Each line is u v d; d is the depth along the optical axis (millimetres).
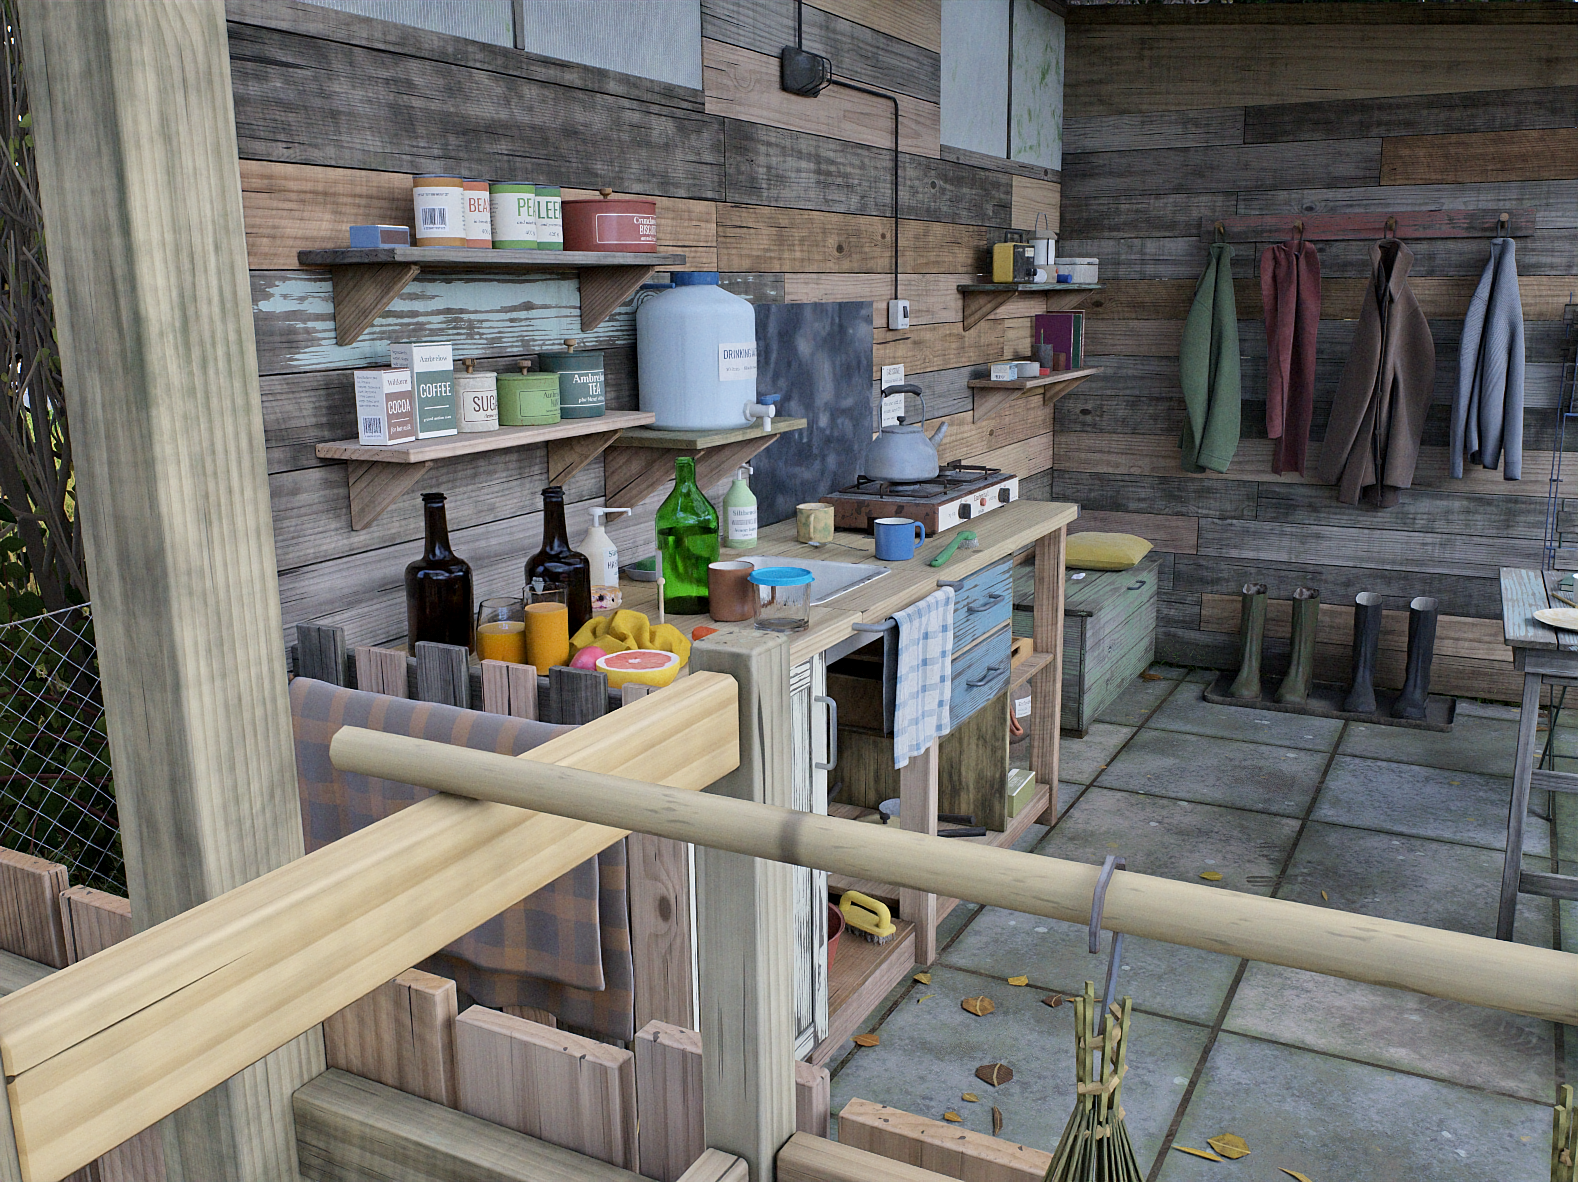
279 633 800
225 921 331
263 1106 822
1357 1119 2387
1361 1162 2269
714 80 2897
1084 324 4924
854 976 2714
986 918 3171
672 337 2582
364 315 2006
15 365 3165
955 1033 2684
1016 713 4184
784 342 3265
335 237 2027
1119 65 4839
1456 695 4810
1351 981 2861
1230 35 4648
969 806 3388
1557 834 3601
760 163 3096
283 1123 837
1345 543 4800
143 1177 1001
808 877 2379
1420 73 4404
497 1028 794
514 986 1876
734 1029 578
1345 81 4511
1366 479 4558
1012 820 3437
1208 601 5070
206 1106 813
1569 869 3383
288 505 1996
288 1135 842
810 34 3249
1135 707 4732
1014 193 4596
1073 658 4338
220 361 746
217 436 749
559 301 2507
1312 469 4805
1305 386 4670
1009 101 4472
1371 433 4517
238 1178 814
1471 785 3959
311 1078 854
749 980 569
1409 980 284
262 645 790
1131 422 5072
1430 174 4447
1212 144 4743
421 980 825
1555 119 4253
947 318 4174
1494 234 4376
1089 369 4871
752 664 538
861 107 3523
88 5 673
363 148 2057
